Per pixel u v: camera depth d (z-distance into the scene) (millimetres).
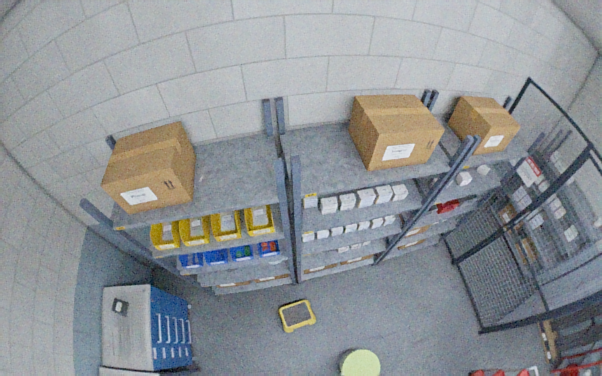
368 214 1415
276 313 2275
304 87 1060
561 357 1474
